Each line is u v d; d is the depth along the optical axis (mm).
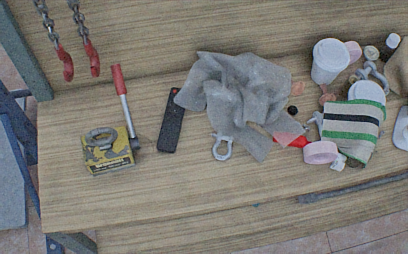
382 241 1588
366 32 958
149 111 923
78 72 903
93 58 793
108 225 809
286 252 1584
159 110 924
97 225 803
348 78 892
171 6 774
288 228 1495
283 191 834
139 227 1153
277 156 871
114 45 845
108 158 798
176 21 814
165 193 835
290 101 932
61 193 834
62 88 946
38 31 762
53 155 874
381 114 820
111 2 735
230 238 1482
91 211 817
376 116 805
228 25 853
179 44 882
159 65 936
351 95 837
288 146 881
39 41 788
